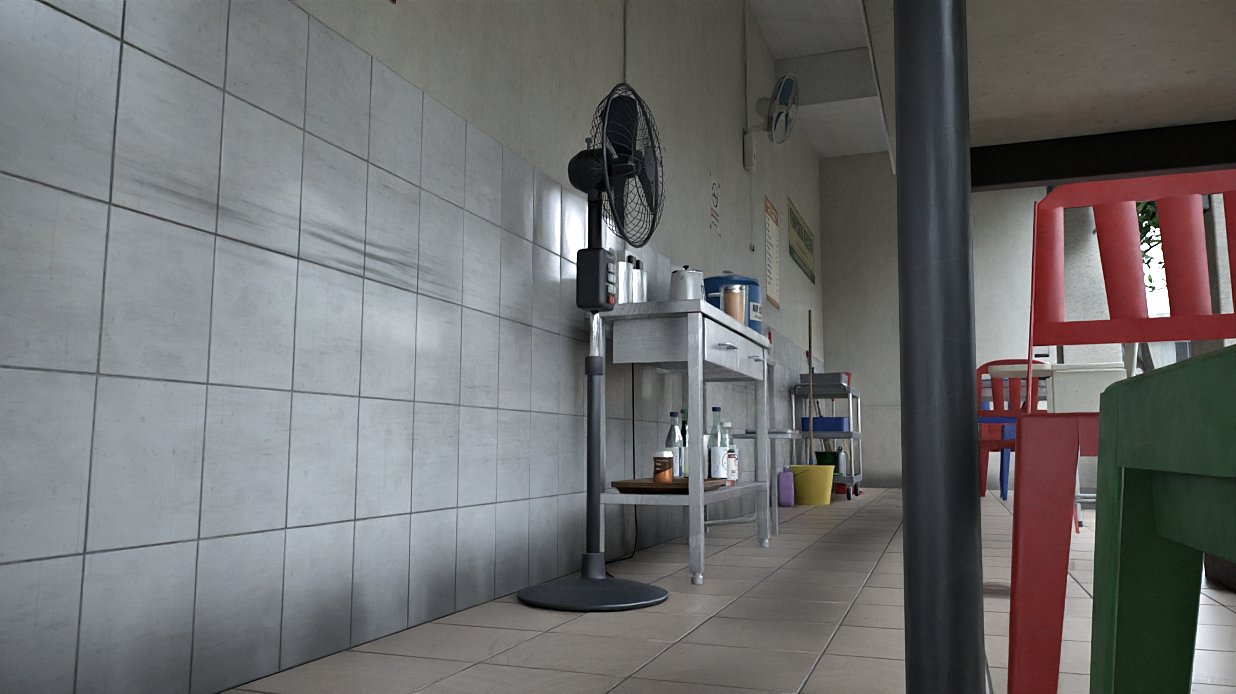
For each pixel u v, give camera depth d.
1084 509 5.763
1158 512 0.425
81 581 1.242
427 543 2.062
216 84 1.510
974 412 0.381
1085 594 2.444
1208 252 2.628
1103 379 3.687
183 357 1.421
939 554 0.368
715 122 4.951
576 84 3.038
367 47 1.918
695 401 2.664
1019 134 0.928
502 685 1.508
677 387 4.040
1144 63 0.756
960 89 0.395
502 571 2.400
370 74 1.925
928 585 0.368
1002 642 1.843
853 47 6.688
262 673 1.556
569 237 2.927
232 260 1.528
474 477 2.278
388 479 1.929
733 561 3.135
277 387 1.619
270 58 1.636
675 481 3.103
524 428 2.560
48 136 1.220
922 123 0.393
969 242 0.390
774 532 4.068
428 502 2.073
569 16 3.003
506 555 2.425
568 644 1.820
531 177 2.671
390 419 1.945
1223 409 0.299
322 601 1.711
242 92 1.566
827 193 9.185
